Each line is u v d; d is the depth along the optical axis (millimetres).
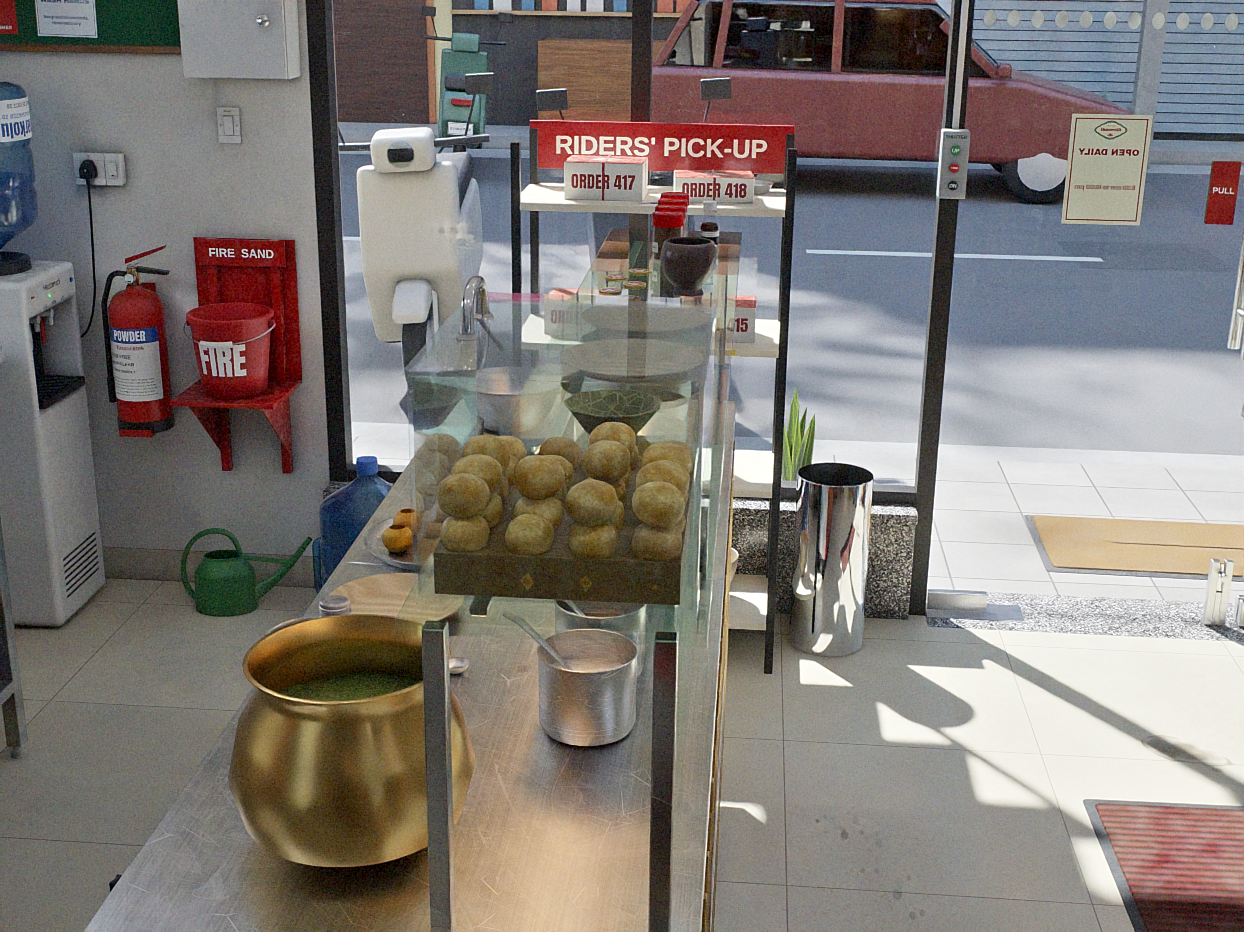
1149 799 3418
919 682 3952
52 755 3546
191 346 4286
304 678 1654
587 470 1387
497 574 1302
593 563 1291
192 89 4059
